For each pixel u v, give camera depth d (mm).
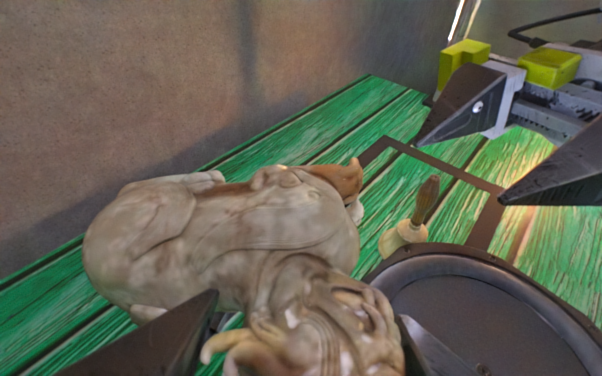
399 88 879
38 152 560
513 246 481
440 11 1635
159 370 63
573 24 1514
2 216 567
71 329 373
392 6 1241
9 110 500
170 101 708
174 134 760
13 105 501
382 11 1203
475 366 243
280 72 937
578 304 413
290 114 1080
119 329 374
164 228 106
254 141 670
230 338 83
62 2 484
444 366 78
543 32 1607
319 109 779
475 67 167
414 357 83
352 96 836
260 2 760
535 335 261
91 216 700
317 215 103
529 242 488
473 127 168
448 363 79
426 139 155
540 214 533
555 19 214
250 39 793
